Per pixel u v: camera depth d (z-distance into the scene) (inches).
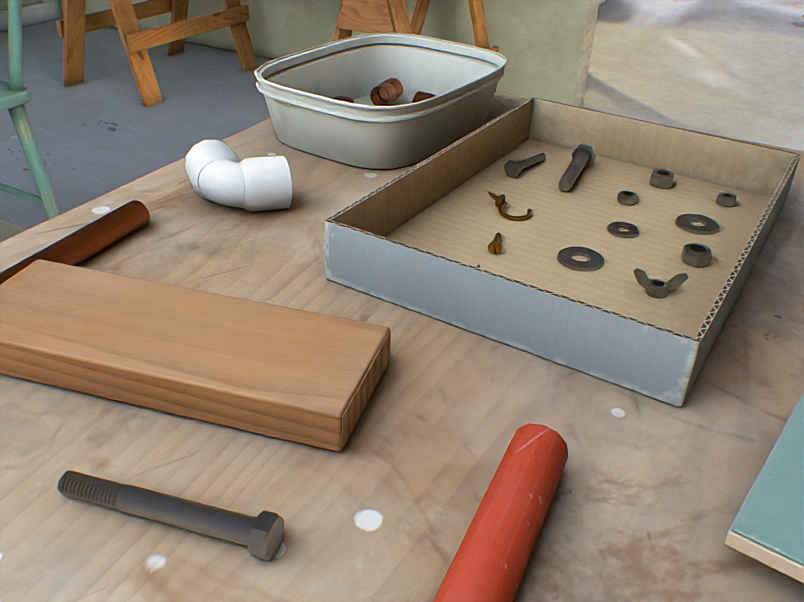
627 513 11.24
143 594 9.78
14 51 67.04
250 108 121.43
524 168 21.70
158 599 9.72
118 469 11.58
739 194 20.75
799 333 15.43
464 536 10.13
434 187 19.27
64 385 12.89
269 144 22.89
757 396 13.67
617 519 11.13
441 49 26.16
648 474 11.93
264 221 18.65
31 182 95.14
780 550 9.79
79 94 123.88
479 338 14.84
